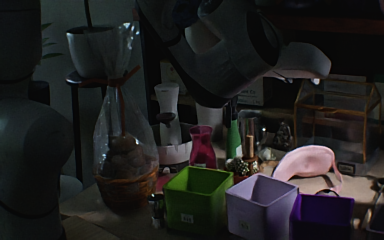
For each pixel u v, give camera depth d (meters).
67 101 2.870
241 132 1.738
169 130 1.706
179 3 1.656
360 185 1.510
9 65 0.896
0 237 0.989
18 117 0.883
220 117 1.846
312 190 1.505
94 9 2.591
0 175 0.923
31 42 0.905
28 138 0.863
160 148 1.613
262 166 1.651
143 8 1.000
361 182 1.526
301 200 1.251
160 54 2.220
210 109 1.818
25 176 0.903
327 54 1.991
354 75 1.764
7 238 0.976
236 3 1.070
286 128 1.746
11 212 0.949
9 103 0.922
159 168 1.653
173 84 1.715
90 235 1.296
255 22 1.048
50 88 2.910
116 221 1.424
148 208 1.475
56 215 1.004
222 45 1.058
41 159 0.874
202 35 1.728
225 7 1.057
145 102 2.591
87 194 1.571
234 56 1.038
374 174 1.564
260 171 1.625
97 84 2.273
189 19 1.731
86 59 2.275
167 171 1.638
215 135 1.853
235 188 1.308
